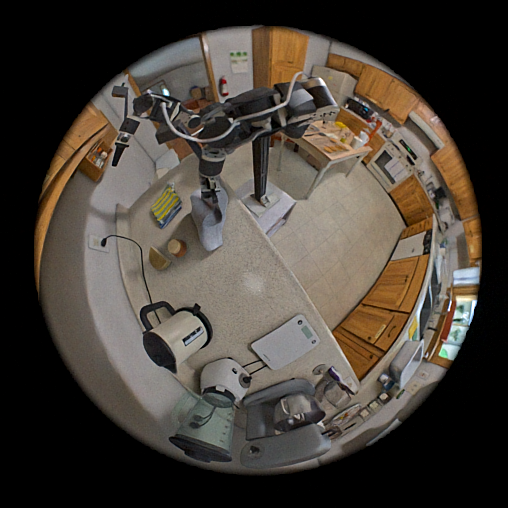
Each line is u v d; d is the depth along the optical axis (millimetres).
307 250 1376
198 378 331
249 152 1689
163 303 327
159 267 412
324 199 1506
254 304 416
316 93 85
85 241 167
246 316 407
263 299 419
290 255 1368
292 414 159
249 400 290
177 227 473
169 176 538
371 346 535
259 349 364
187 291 424
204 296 421
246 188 1001
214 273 437
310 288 1296
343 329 994
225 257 447
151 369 201
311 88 80
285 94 91
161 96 93
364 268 1321
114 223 374
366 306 1003
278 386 316
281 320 403
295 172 1594
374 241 1392
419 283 478
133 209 507
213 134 142
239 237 461
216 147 174
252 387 336
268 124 142
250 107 109
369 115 797
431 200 594
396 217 1486
